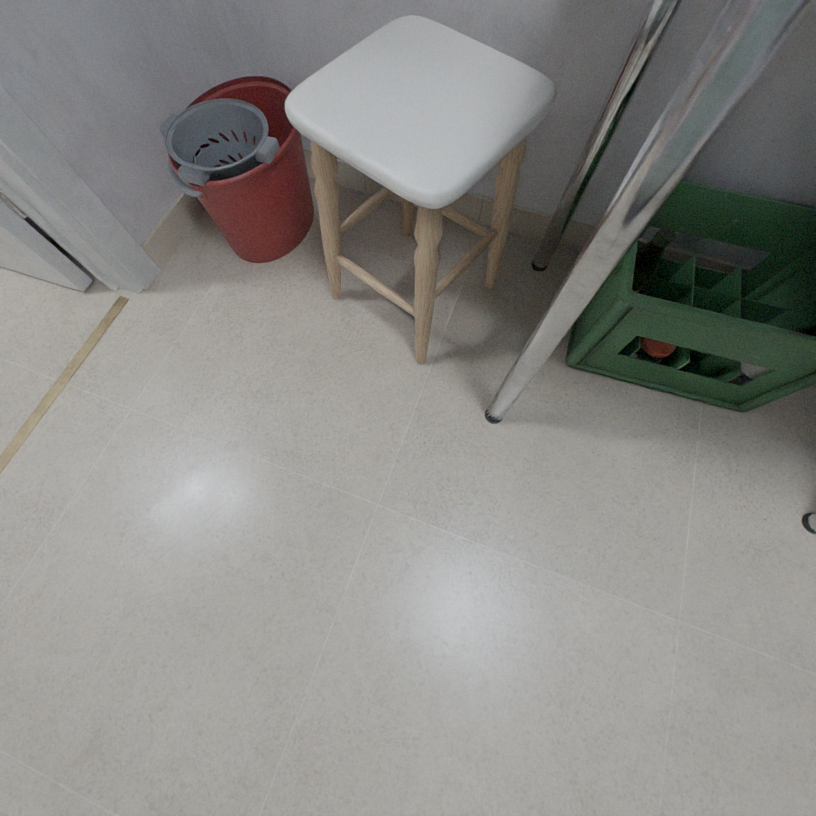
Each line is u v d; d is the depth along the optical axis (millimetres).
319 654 694
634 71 578
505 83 558
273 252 980
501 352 908
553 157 835
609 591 727
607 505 783
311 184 1103
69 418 857
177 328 937
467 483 800
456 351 910
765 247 791
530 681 677
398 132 524
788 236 757
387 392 874
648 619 710
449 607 719
